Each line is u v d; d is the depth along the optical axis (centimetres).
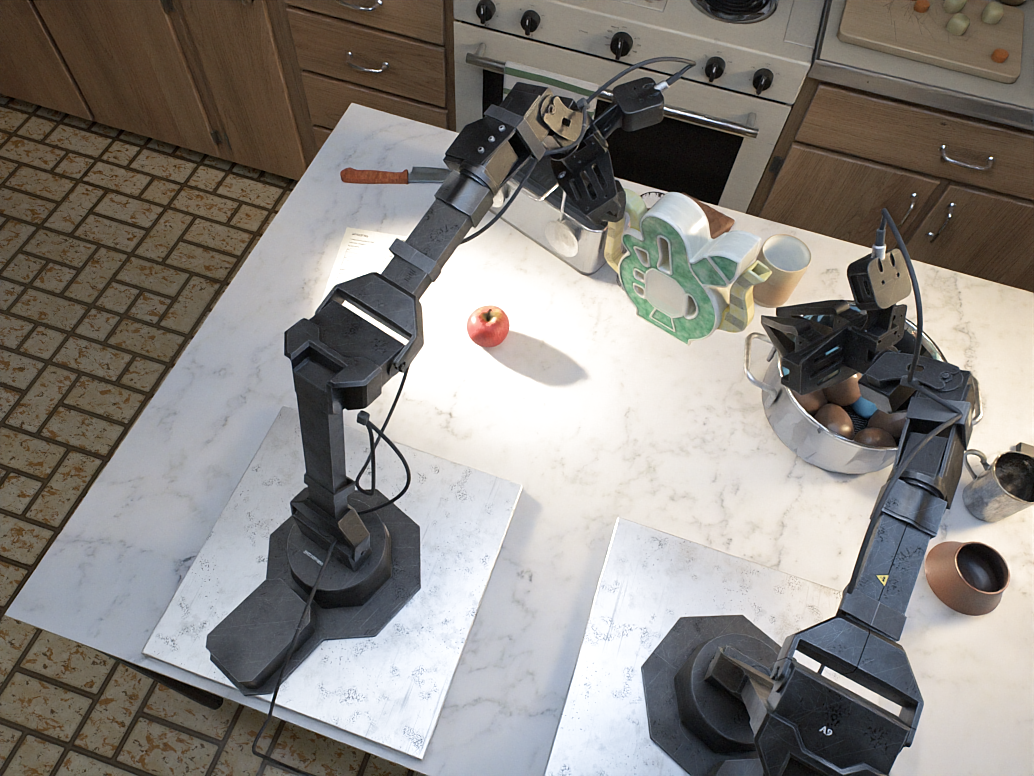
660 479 116.9
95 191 247.8
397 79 194.8
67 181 249.2
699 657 94.9
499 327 122.8
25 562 188.7
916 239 185.8
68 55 226.1
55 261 233.5
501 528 110.3
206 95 223.9
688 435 120.9
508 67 171.1
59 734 170.7
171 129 238.9
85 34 216.8
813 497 116.8
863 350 75.9
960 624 108.4
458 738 97.8
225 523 108.6
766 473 118.4
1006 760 100.1
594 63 170.6
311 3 184.2
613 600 106.0
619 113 83.6
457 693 100.4
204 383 121.1
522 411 121.5
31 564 188.5
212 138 236.6
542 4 163.4
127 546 107.7
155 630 101.1
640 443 119.8
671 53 163.4
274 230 137.0
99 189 248.3
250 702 98.7
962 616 109.0
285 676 98.2
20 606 103.1
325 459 80.7
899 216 181.8
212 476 113.5
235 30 198.4
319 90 206.2
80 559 106.5
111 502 110.8
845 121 166.2
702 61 162.7
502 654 103.1
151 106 233.0
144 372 216.3
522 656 103.1
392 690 98.9
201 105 226.8
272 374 122.5
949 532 115.2
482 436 119.0
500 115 78.6
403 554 106.8
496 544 109.1
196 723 173.0
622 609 105.5
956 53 155.3
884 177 174.5
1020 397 127.6
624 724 98.3
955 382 69.1
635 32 162.0
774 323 83.2
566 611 106.4
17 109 263.7
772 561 111.5
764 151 175.6
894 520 65.4
